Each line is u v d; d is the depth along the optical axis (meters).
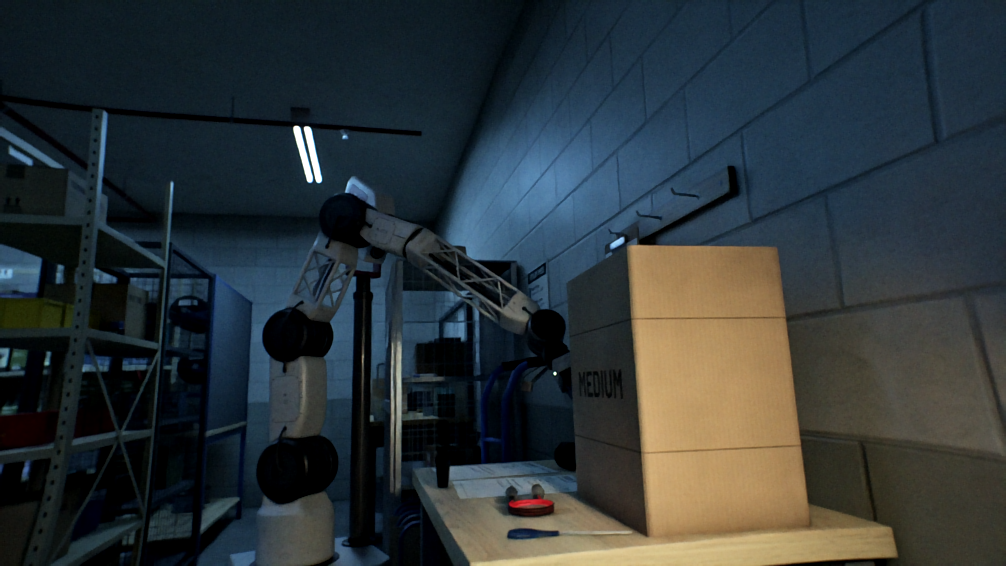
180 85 3.721
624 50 1.830
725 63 1.313
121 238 2.684
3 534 2.255
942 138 0.826
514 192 3.166
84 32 3.205
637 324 0.894
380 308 6.607
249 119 3.864
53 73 3.605
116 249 2.818
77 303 2.353
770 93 1.166
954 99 0.815
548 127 2.584
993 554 0.782
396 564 2.242
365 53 3.421
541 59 2.704
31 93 3.844
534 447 2.736
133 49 3.338
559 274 2.409
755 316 0.930
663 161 1.579
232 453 6.020
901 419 0.878
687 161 1.461
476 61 3.535
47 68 3.557
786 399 0.914
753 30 1.220
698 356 0.902
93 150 2.466
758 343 0.923
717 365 0.904
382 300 6.628
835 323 0.998
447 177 5.465
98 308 2.883
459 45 3.366
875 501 0.922
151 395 3.160
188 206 6.109
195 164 5.000
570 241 2.284
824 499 1.020
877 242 0.919
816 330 1.040
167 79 3.649
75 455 5.348
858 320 0.952
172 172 5.165
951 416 0.811
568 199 2.313
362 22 3.132
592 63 2.089
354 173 5.305
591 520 0.953
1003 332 0.754
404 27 3.185
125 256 2.963
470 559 0.760
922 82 0.857
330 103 4.003
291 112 4.030
